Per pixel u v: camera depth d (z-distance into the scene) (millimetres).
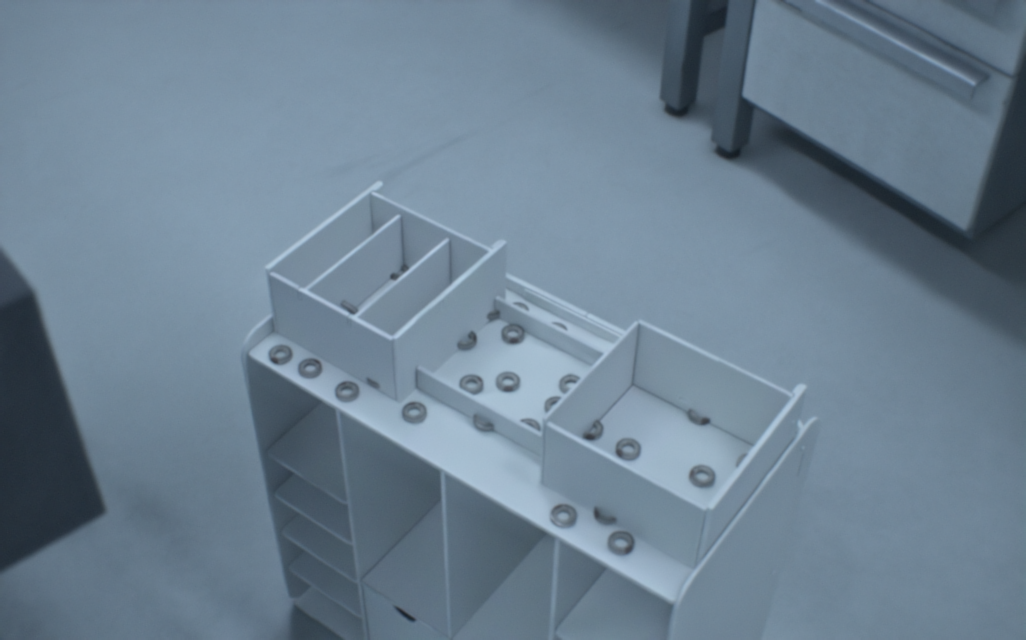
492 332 1193
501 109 2156
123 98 2180
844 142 1830
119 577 1470
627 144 2087
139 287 1832
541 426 1110
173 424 1643
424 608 1277
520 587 1297
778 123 2136
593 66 2255
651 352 1103
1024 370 1723
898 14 1650
